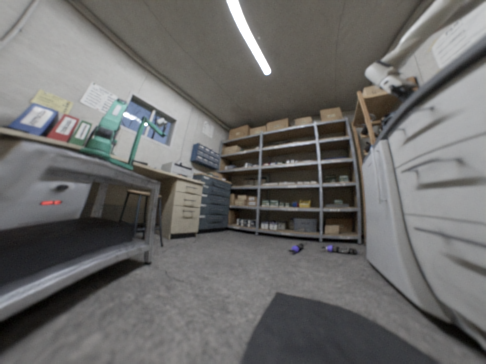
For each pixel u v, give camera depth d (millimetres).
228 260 1056
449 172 373
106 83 1313
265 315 437
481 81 336
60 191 794
